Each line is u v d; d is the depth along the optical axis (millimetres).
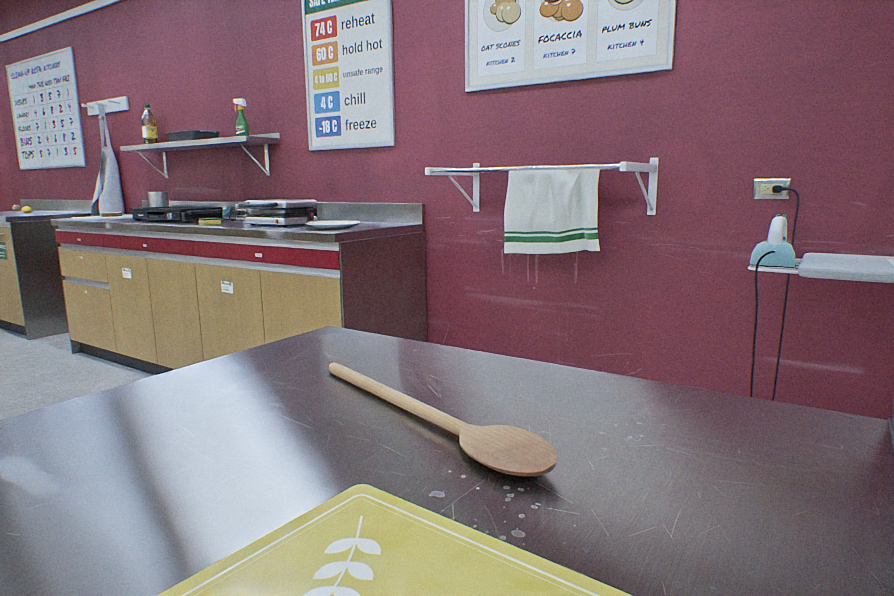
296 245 2563
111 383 3361
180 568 303
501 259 2710
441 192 2832
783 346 2124
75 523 344
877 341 1964
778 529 331
